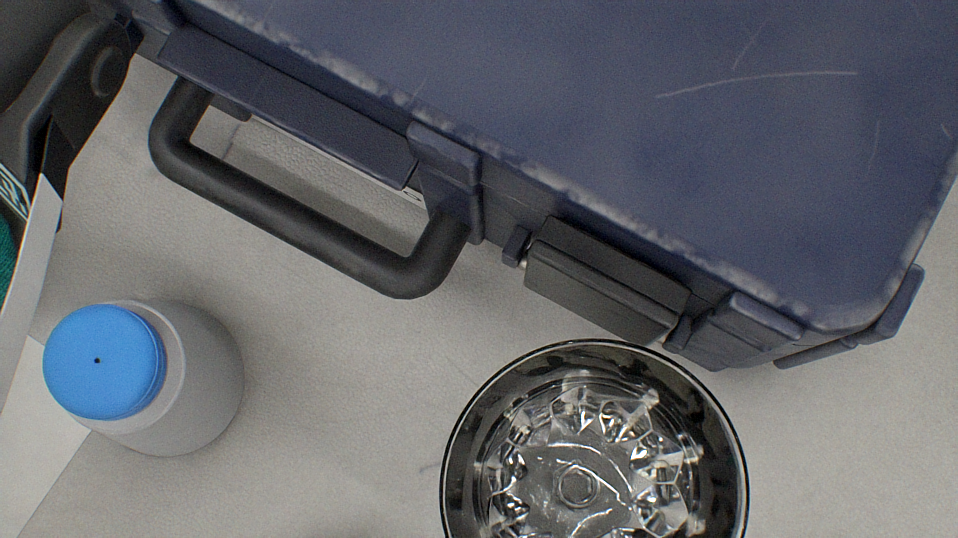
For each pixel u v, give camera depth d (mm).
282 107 452
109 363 468
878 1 419
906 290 412
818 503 568
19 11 309
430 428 573
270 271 582
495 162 419
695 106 416
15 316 294
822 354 487
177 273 582
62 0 318
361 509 569
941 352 576
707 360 539
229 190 528
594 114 416
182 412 509
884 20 419
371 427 574
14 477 572
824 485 569
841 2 419
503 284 581
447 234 525
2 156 299
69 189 587
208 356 526
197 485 571
